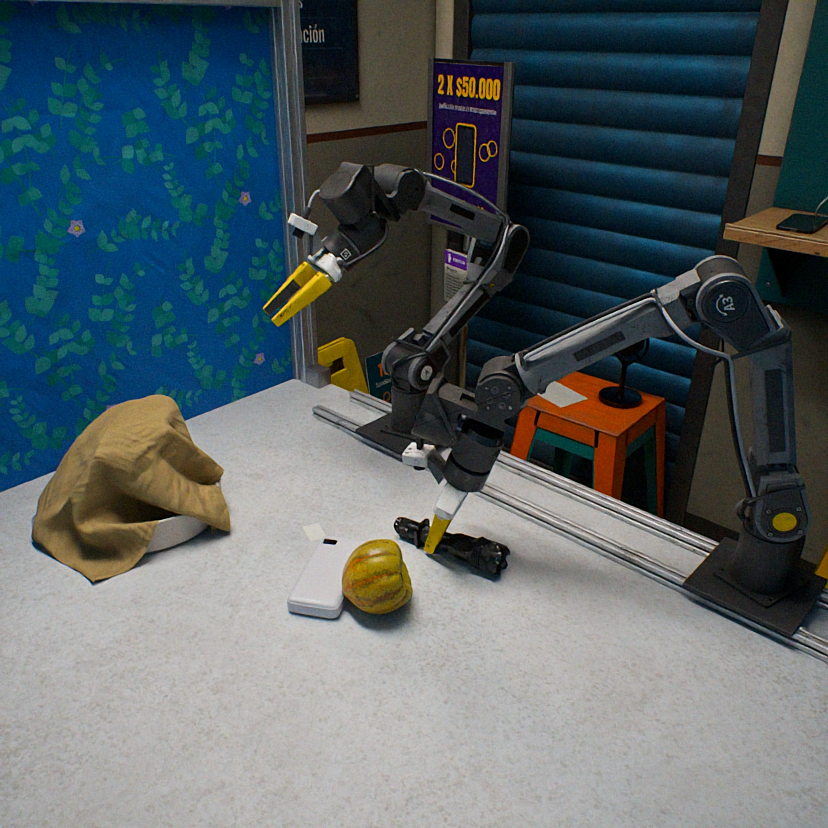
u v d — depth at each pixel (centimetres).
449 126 205.3
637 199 203.2
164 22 118.1
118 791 74.4
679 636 93.9
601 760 77.9
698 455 212.9
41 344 119.3
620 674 88.3
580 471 245.3
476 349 258.8
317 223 215.2
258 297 148.1
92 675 87.6
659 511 220.2
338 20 197.3
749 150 177.9
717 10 175.3
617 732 81.0
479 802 73.6
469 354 261.6
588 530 110.1
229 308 143.8
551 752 78.7
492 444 95.9
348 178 107.3
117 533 104.4
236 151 134.5
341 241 111.3
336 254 111.3
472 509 118.3
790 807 73.4
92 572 103.1
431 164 215.1
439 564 106.1
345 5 197.4
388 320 250.6
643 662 90.0
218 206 135.2
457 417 96.0
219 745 79.2
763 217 164.6
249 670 88.5
